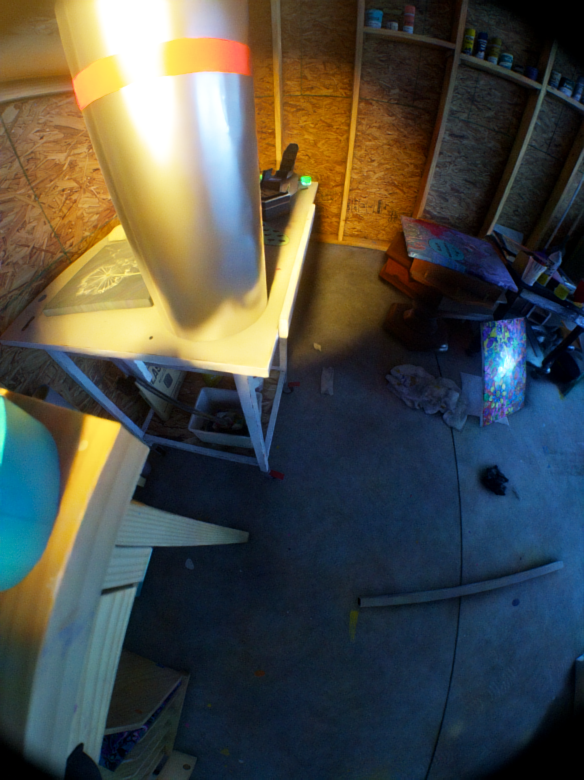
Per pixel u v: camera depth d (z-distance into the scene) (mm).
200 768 302
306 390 1187
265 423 907
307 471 970
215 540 418
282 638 623
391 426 1062
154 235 191
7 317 405
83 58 66
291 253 432
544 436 954
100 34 54
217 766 314
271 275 388
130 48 67
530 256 770
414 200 1658
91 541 90
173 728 372
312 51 881
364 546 793
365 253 1967
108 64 72
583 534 632
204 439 841
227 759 336
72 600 73
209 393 878
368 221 1931
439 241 877
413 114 1103
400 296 1602
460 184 1413
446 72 759
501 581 604
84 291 377
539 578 591
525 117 762
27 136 281
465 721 330
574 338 849
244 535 737
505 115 841
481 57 560
